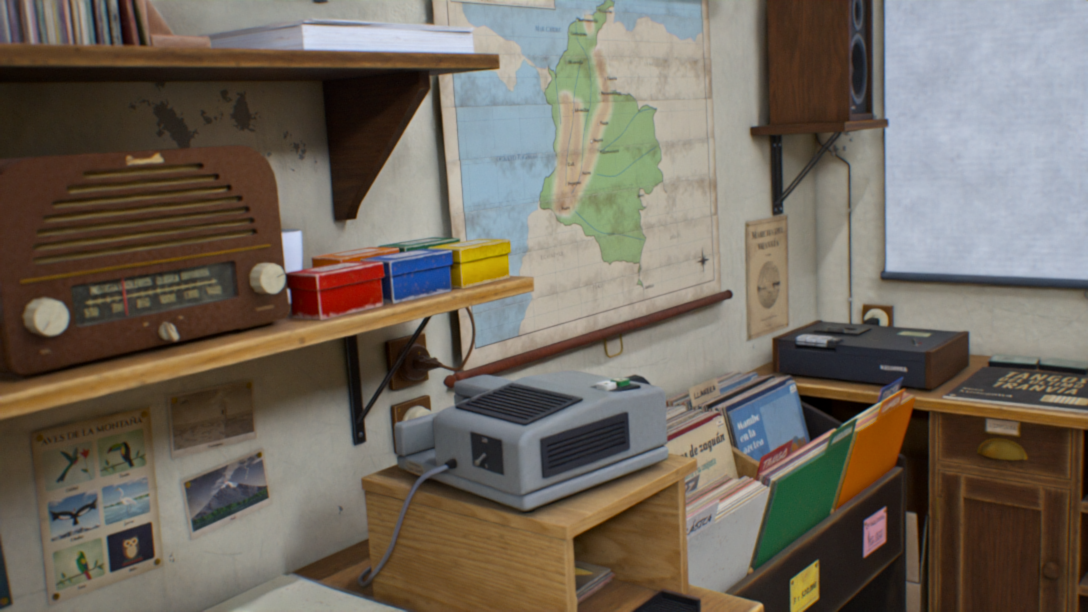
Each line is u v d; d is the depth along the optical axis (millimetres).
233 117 1583
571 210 2180
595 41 2218
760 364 2921
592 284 2248
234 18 1574
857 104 2756
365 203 1791
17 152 1343
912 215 2922
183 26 1510
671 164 2462
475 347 1976
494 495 1367
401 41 1493
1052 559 2407
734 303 2788
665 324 2536
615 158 2290
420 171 1885
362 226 1789
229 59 1272
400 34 1490
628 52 2311
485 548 1397
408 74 1578
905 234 2942
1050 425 2362
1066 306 2750
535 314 2106
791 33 2697
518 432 1328
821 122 2698
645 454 1469
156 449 1519
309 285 1381
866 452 2297
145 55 1189
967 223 2835
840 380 2716
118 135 1445
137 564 1503
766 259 2903
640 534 1567
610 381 1491
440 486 1476
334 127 1699
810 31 2672
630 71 2318
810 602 2148
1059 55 2634
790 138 2976
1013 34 2690
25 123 1348
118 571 1482
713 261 2627
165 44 1291
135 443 1490
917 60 2843
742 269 2810
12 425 1359
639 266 2380
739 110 2746
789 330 3045
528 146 2068
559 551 1316
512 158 2031
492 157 1990
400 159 1847
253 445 1647
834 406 3190
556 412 1375
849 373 2668
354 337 1780
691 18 2499
